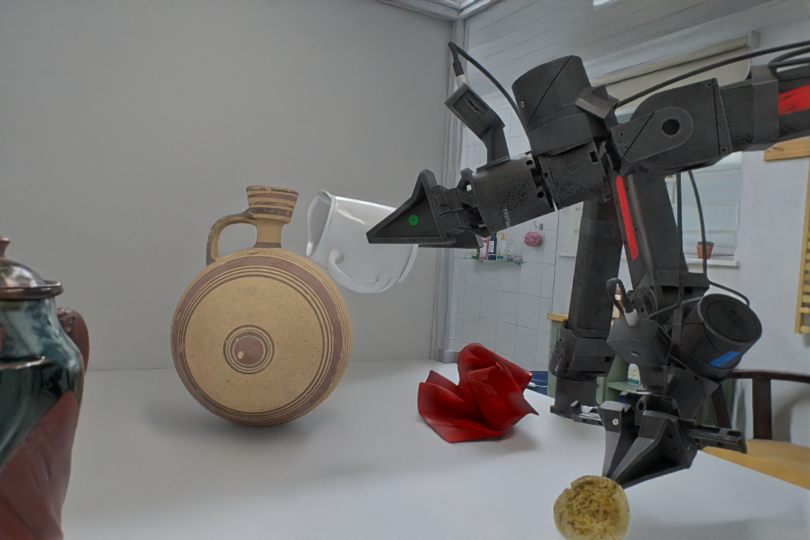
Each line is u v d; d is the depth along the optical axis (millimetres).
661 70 2898
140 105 1027
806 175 2316
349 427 792
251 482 592
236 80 1101
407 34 1262
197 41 1064
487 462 692
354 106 1215
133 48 1016
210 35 1074
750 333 569
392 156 1263
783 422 2356
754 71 456
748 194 2514
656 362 576
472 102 520
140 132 1030
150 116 1036
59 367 363
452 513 551
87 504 522
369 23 1219
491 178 509
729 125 458
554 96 486
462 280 4333
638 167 505
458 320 4358
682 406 577
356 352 1251
